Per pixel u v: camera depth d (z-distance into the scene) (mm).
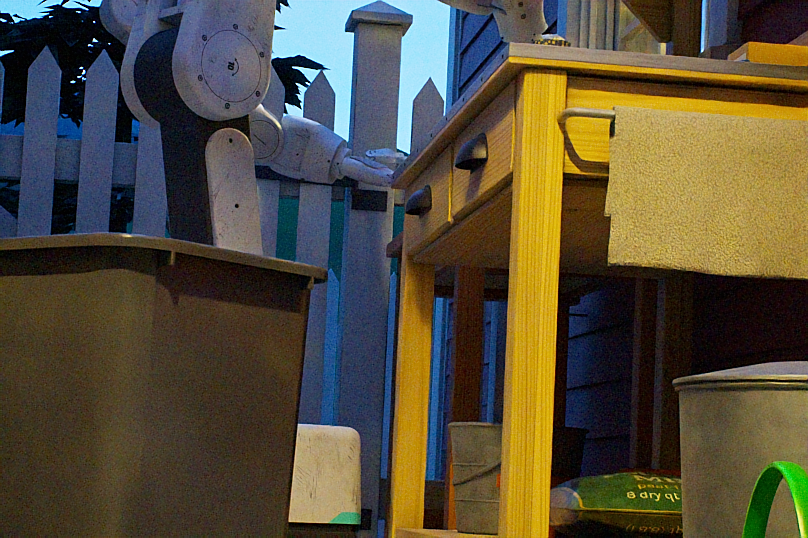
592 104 2029
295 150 3233
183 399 1709
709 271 1957
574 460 2615
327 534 2749
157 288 1683
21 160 3748
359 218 3816
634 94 2037
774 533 1632
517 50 1998
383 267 3813
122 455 1657
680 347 2865
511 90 2068
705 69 2027
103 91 3767
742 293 2802
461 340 2965
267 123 3204
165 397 1691
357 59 3851
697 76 2026
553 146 2004
